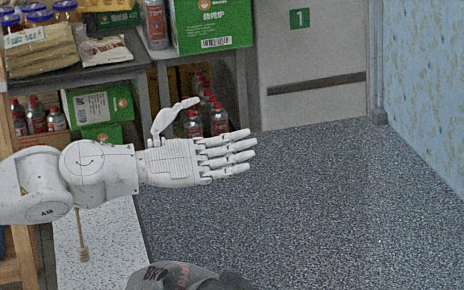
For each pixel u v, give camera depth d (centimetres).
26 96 371.2
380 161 192.7
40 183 138.3
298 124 331.1
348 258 159.6
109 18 327.5
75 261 165.0
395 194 179.3
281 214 175.2
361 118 213.5
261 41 315.0
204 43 297.5
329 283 153.0
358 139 203.3
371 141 201.9
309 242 165.3
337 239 165.5
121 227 175.0
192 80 363.3
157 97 369.7
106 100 312.1
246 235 169.1
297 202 179.1
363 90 332.1
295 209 176.6
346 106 333.0
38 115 341.5
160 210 180.0
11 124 282.0
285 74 322.1
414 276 153.1
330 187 183.8
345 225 169.8
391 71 202.6
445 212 171.6
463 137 170.5
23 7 312.0
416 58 187.1
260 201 180.5
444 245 161.2
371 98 210.1
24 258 260.3
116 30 327.7
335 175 188.3
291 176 189.3
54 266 307.7
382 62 207.1
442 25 171.9
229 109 381.0
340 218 172.3
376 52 206.5
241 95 315.6
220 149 146.7
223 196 183.5
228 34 298.3
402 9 190.4
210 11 293.8
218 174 144.6
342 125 210.7
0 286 298.9
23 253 259.6
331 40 321.3
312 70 324.0
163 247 167.2
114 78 295.8
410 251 160.2
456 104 171.3
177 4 290.2
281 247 164.4
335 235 166.9
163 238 170.2
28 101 366.0
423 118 188.5
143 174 142.7
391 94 204.9
